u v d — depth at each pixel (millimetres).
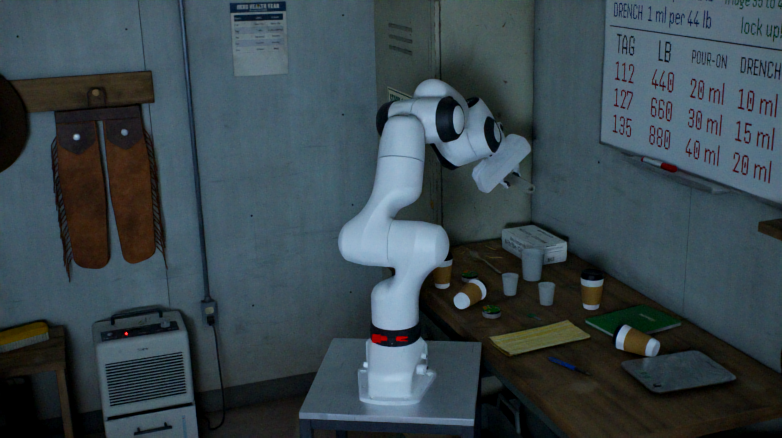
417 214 3438
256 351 4006
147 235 3621
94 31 3443
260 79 3695
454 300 2671
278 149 3797
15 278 3589
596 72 2857
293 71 3731
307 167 3859
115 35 3471
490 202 3308
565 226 3157
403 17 3321
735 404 2108
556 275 2921
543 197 3279
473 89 3168
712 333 2483
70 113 3413
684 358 2297
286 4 3650
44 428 3784
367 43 3801
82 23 3422
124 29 3476
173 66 3571
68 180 3464
